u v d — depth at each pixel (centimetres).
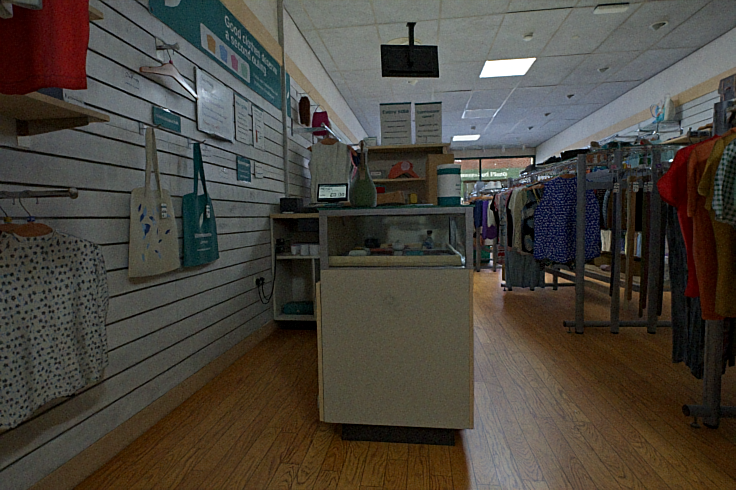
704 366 171.1
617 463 147.4
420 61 413.1
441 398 155.8
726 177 129.4
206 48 229.8
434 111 285.1
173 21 199.2
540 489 134.3
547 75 565.1
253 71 294.6
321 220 157.2
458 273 151.7
